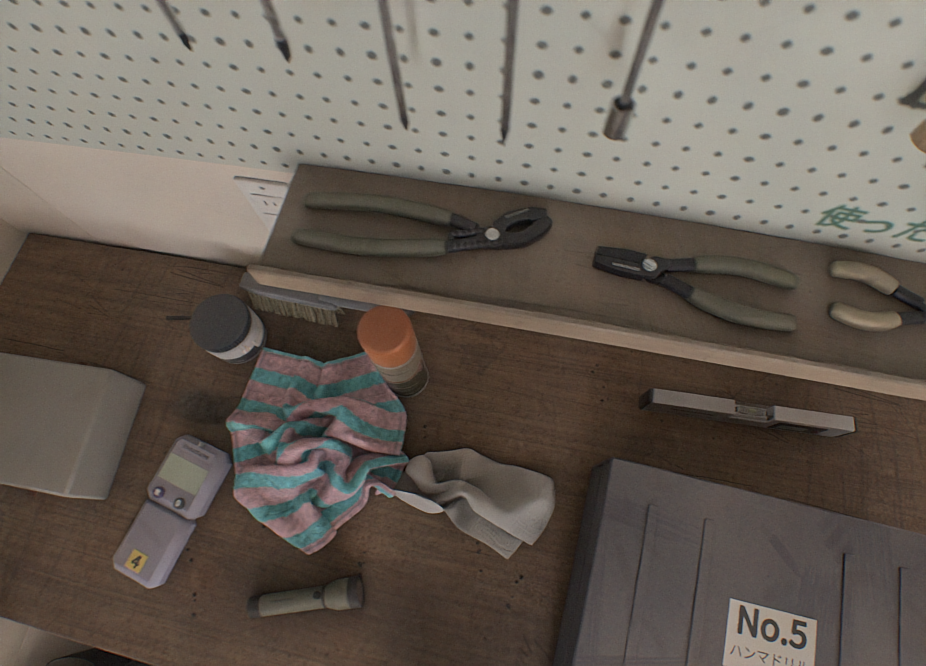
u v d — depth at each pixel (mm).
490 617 647
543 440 728
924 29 264
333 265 463
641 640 534
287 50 291
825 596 542
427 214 464
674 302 442
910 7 255
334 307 748
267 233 719
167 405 759
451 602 655
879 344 423
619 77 341
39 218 825
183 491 672
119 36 387
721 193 427
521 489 695
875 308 435
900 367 415
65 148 601
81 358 791
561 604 651
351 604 626
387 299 446
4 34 404
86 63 422
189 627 649
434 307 442
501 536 682
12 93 479
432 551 678
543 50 333
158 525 663
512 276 454
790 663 520
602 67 336
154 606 659
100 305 824
